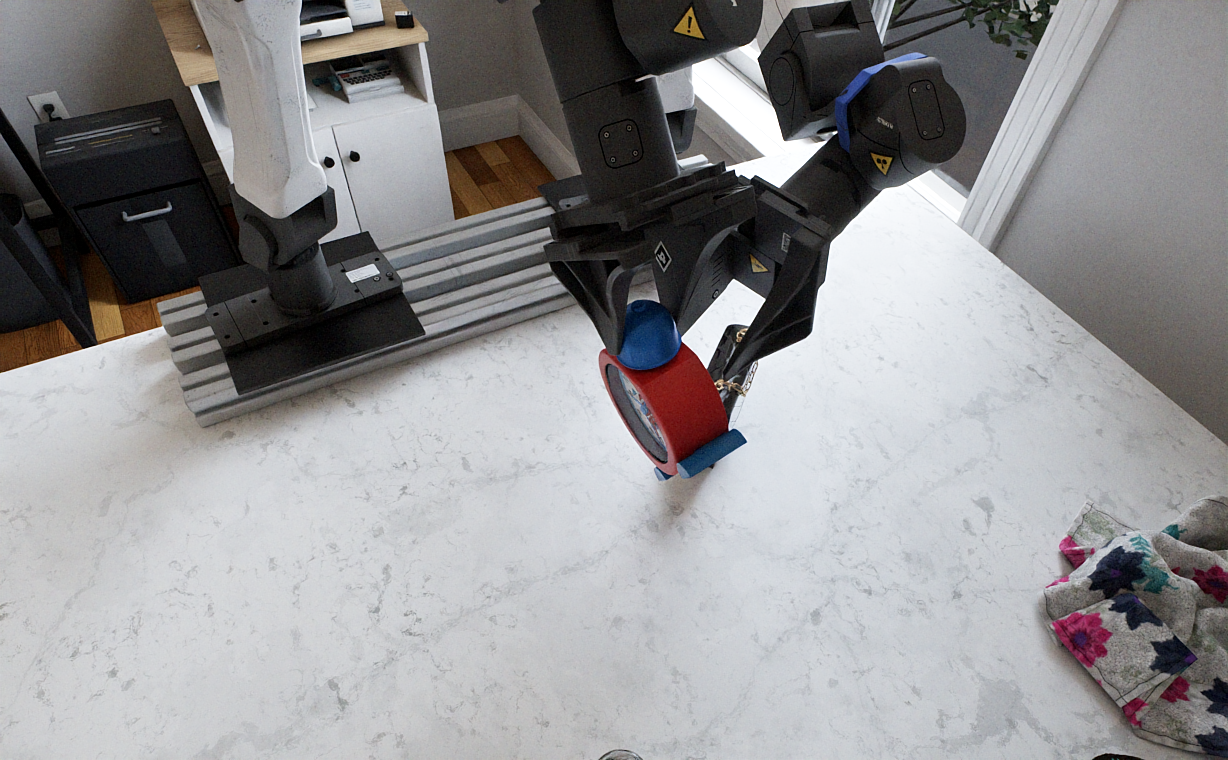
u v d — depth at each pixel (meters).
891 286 0.945
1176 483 0.787
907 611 0.682
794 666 0.645
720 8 0.343
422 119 2.033
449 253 0.901
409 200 2.197
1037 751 0.614
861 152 0.508
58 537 0.674
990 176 1.098
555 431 0.778
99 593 0.645
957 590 0.697
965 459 0.789
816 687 0.635
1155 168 0.902
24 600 0.638
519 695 0.617
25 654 0.611
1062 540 0.730
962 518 0.745
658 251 0.505
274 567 0.670
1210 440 0.826
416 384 0.804
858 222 1.020
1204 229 0.880
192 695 0.600
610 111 0.400
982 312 0.927
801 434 0.795
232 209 2.383
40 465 0.718
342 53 1.818
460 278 0.852
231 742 0.581
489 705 0.610
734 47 0.359
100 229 1.918
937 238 1.010
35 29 1.855
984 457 0.792
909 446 0.794
